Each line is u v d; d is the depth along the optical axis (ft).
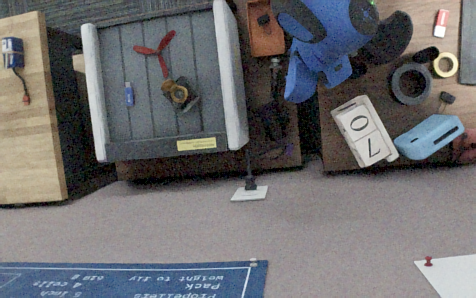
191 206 2.383
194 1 5.185
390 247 1.348
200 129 2.763
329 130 2.780
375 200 2.028
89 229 2.050
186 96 2.575
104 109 2.826
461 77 2.549
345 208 1.948
